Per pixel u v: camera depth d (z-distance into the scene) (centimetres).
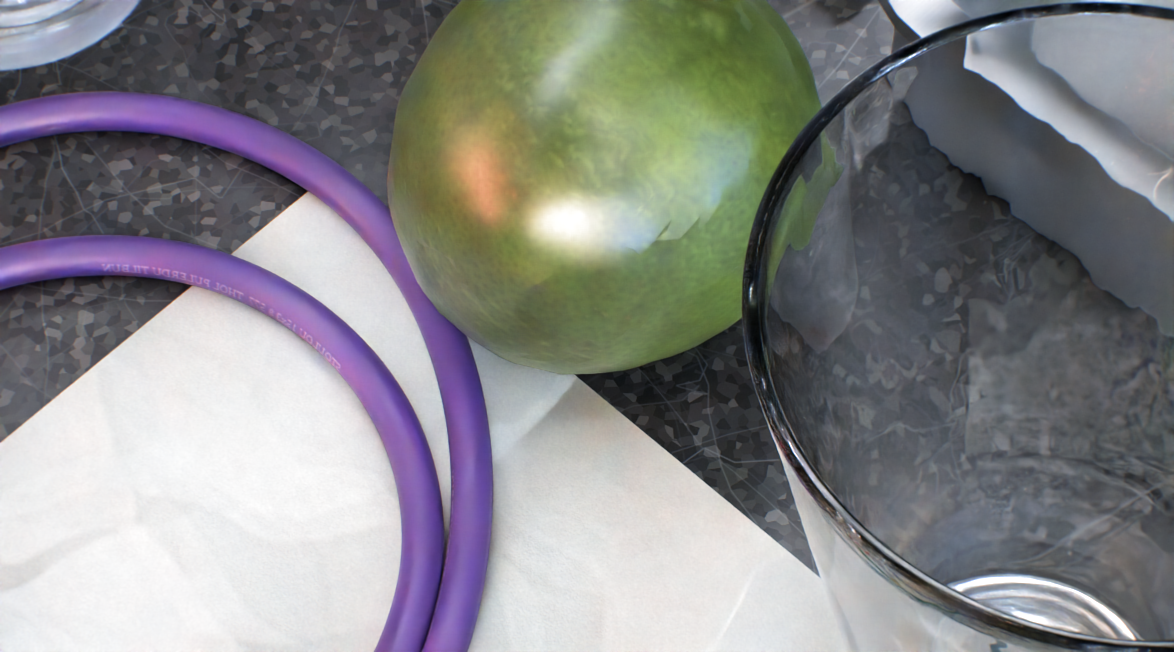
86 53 59.2
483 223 50.9
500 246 50.8
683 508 54.2
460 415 54.3
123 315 56.3
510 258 50.9
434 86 51.5
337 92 58.8
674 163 50.1
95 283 56.6
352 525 54.1
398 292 56.4
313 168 56.9
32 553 53.8
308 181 57.0
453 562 52.9
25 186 57.7
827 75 59.0
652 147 50.0
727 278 51.5
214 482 54.5
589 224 50.2
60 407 55.2
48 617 53.2
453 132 50.9
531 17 50.7
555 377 55.6
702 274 51.1
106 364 55.7
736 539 53.9
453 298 52.4
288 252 56.9
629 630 53.1
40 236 57.1
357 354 54.9
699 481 54.5
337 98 58.7
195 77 58.9
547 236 50.4
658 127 50.0
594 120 49.9
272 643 52.9
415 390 55.4
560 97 50.0
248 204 57.5
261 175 57.8
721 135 50.4
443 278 52.2
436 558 53.1
